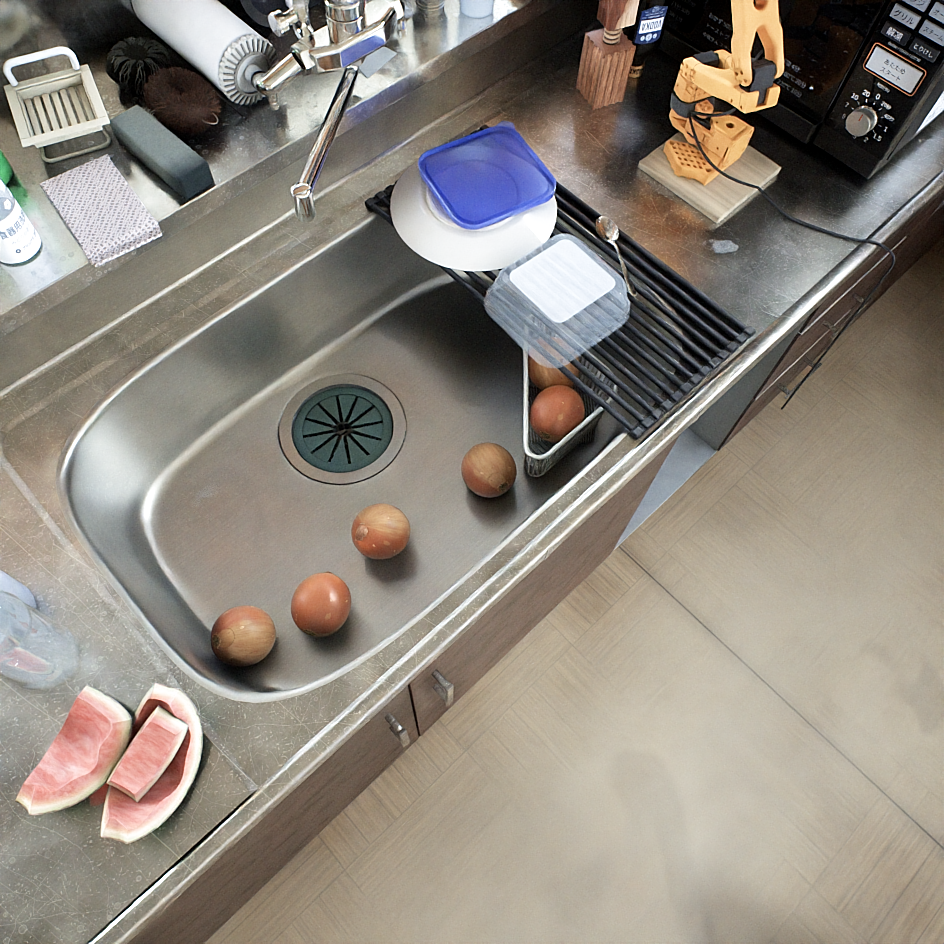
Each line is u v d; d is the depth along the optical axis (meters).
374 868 1.479
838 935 1.451
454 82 1.133
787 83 1.121
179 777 0.739
